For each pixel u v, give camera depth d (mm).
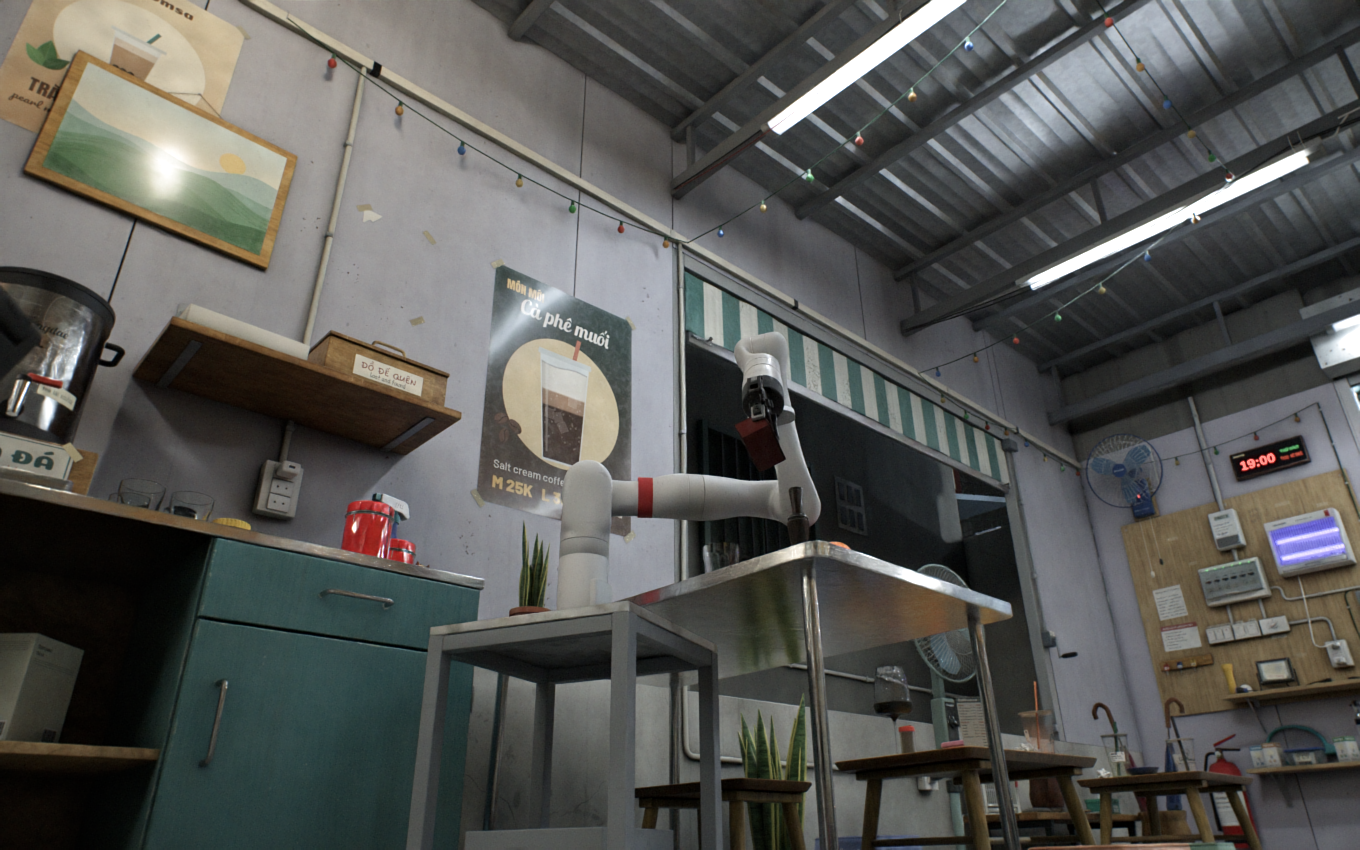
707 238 3581
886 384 4233
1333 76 3531
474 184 2798
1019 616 5594
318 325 2260
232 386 1956
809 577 1490
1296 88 3583
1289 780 4284
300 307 2242
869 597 1674
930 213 4200
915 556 5563
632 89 3473
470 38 3010
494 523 2429
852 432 5536
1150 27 3279
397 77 2695
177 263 2062
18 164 1895
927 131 3666
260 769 1411
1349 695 4199
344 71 2590
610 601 1626
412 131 2694
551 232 2967
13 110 1923
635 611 1395
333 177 2441
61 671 1436
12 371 1525
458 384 2501
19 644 1372
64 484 1370
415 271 2528
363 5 2726
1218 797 4341
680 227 3479
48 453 1501
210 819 1342
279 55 2451
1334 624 4322
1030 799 3535
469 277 2658
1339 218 4375
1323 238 4494
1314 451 4617
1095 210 4254
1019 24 3252
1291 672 4285
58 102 1981
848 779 3078
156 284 2012
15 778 1534
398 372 2099
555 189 3052
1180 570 4913
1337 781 4149
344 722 1526
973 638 1825
